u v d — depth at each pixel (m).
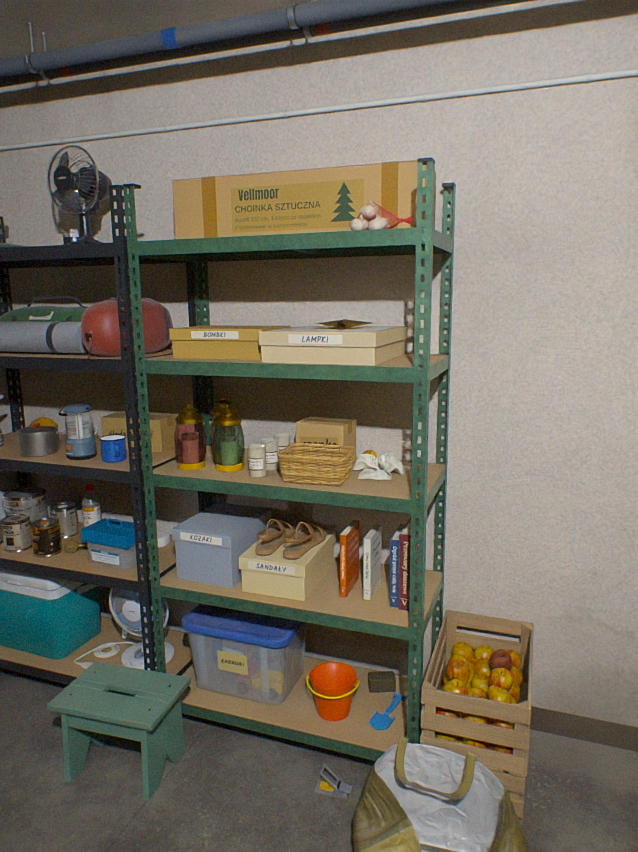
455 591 2.150
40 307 2.320
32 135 2.388
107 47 1.906
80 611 2.435
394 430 2.116
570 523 1.975
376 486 1.813
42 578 2.307
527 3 1.746
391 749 1.682
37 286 2.516
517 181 1.841
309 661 2.340
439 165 1.906
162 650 2.093
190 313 2.266
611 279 1.805
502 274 1.904
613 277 1.802
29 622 2.377
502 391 1.969
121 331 1.908
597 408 1.883
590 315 1.842
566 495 1.962
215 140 2.139
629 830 1.741
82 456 2.152
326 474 1.806
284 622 2.125
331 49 1.951
